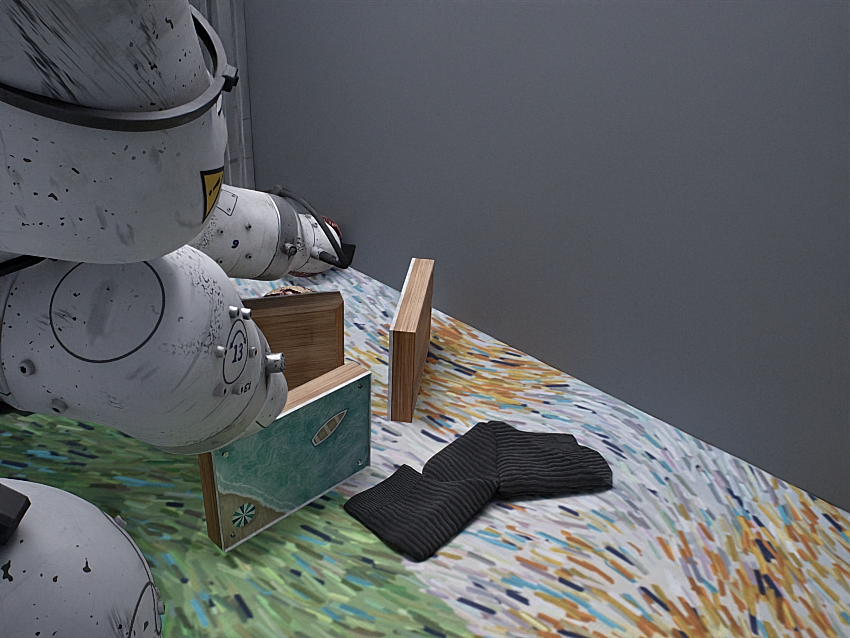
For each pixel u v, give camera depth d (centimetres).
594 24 71.0
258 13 102.0
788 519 69.1
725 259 70.0
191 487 69.6
